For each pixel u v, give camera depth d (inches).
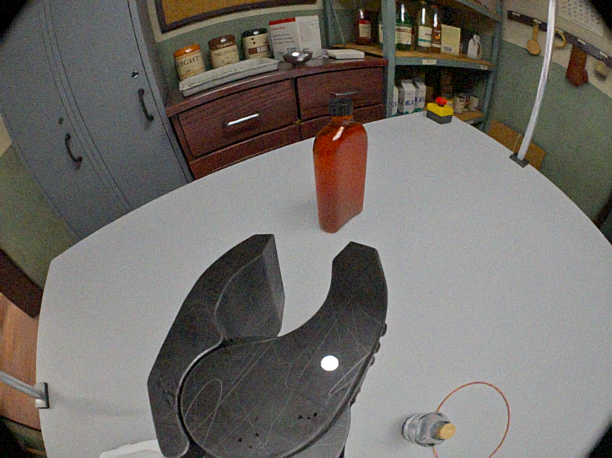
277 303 5.99
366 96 30.88
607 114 15.38
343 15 35.01
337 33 37.64
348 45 35.99
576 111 23.62
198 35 27.91
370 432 8.08
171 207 20.00
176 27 25.06
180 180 29.62
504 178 19.03
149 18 20.81
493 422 6.73
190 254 16.12
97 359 10.37
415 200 17.77
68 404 7.34
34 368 26.43
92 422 7.09
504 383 8.00
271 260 5.48
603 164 21.19
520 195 17.24
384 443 7.57
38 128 13.33
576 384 5.57
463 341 10.31
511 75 36.02
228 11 26.57
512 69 34.74
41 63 9.02
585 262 11.00
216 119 24.14
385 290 3.75
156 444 5.89
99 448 5.91
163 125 23.81
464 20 37.67
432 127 26.43
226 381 2.46
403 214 16.89
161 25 23.02
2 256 22.61
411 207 17.30
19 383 4.81
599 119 18.17
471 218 16.00
